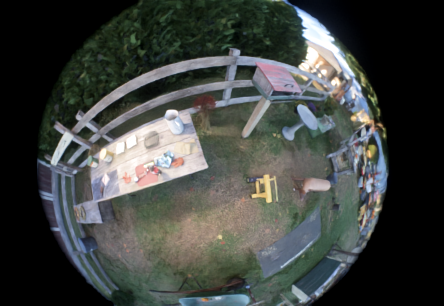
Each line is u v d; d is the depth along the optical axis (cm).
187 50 126.8
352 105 250.8
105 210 112.7
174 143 93.0
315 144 184.9
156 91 193.4
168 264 114.8
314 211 143.8
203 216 143.4
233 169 163.2
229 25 74.2
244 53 153.5
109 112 175.5
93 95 88.9
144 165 80.3
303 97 209.8
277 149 175.9
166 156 88.2
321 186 107.2
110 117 174.5
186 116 101.1
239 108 195.8
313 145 183.4
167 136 94.7
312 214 142.2
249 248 128.1
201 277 109.3
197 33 90.2
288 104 213.4
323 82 135.2
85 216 80.8
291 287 76.1
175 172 86.3
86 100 76.4
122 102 181.1
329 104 191.4
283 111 203.4
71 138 60.8
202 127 172.3
